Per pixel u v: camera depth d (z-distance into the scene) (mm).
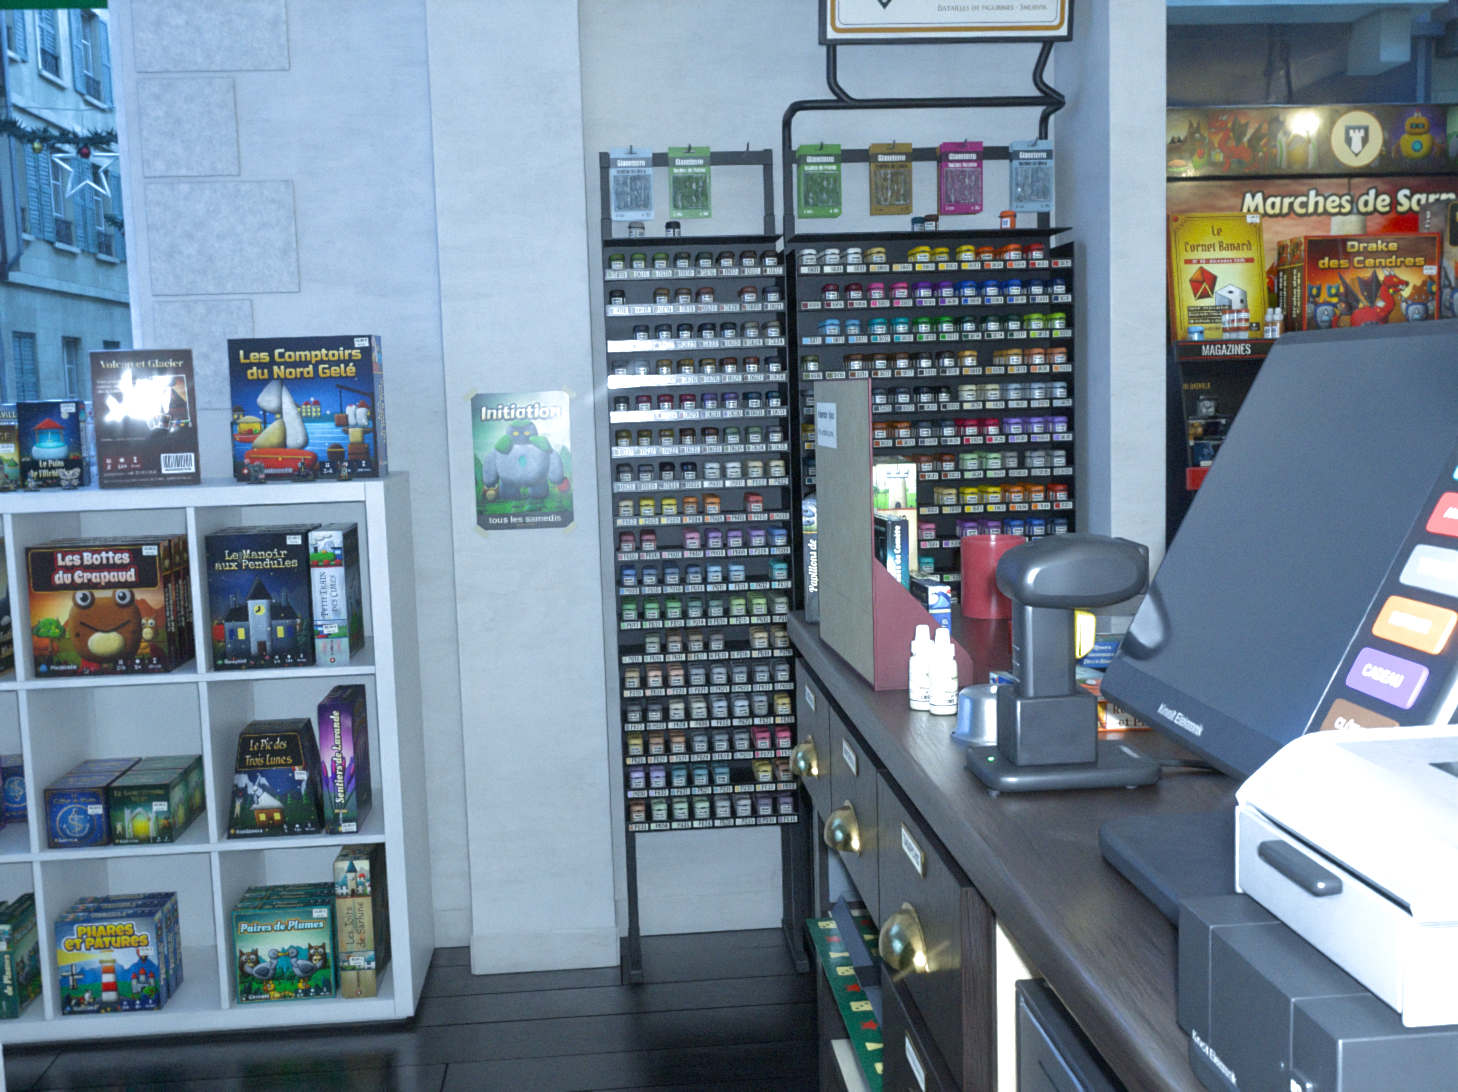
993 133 3415
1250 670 809
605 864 3340
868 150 3325
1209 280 3274
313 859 3421
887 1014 1328
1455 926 495
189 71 3255
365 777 3169
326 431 3077
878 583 1420
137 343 3423
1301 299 3171
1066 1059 884
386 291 3343
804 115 3377
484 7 3123
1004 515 3441
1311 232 3327
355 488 2961
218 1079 2864
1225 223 3286
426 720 3454
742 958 3385
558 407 3222
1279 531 850
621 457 3182
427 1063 2905
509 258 3182
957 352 3392
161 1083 2854
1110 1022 704
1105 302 3124
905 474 1729
